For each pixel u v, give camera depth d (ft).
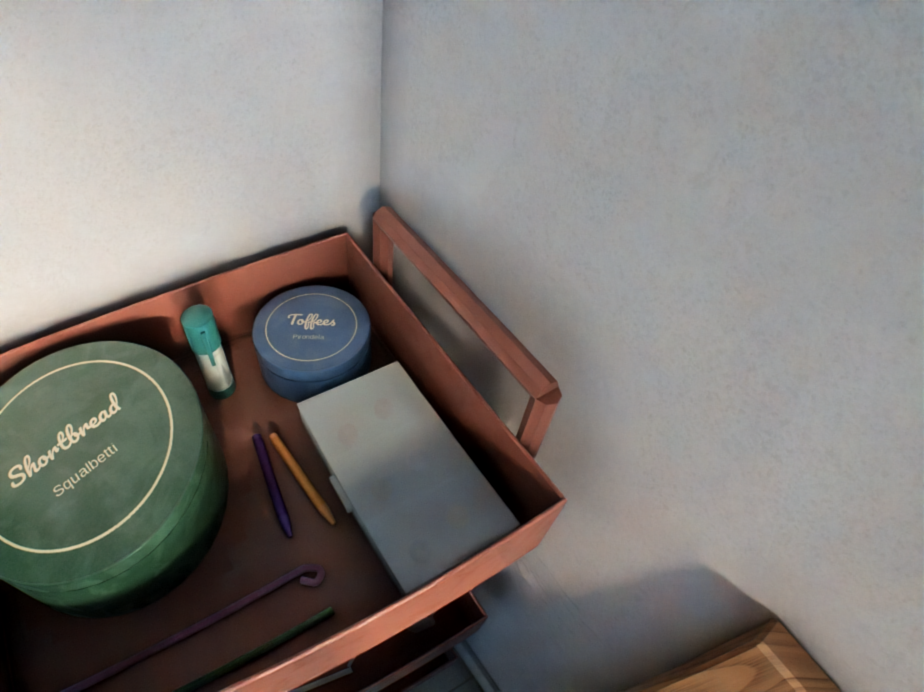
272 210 1.438
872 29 0.405
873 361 0.522
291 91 1.238
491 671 2.501
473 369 1.475
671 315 0.800
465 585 1.013
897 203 0.448
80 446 0.982
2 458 0.932
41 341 1.174
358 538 1.146
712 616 0.905
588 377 1.041
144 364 1.155
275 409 1.384
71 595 0.818
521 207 1.045
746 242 0.639
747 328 0.679
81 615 0.915
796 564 0.696
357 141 1.446
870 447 0.549
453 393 1.265
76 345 1.177
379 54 1.300
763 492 0.728
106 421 1.034
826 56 0.460
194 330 1.192
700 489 0.852
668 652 1.072
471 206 1.201
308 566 1.071
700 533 0.880
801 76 0.494
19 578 0.765
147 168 1.152
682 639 1.011
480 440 1.223
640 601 1.116
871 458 0.551
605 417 1.033
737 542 0.802
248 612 0.999
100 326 1.257
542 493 1.048
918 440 0.488
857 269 0.512
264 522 1.153
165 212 1.252
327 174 1.464
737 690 0.759
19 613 0.907
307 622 0.985
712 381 0.765
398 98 1.311
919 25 0.363
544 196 0.972
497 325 1.069
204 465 1.033
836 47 0.446
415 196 1.420
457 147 1.164
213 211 1.333
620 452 1.024
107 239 1.200
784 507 0.697
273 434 1.301
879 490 0.547
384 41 1.267
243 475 1.235
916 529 0.506
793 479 0.671
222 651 0.932
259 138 1.274
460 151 1.159
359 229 1.665
